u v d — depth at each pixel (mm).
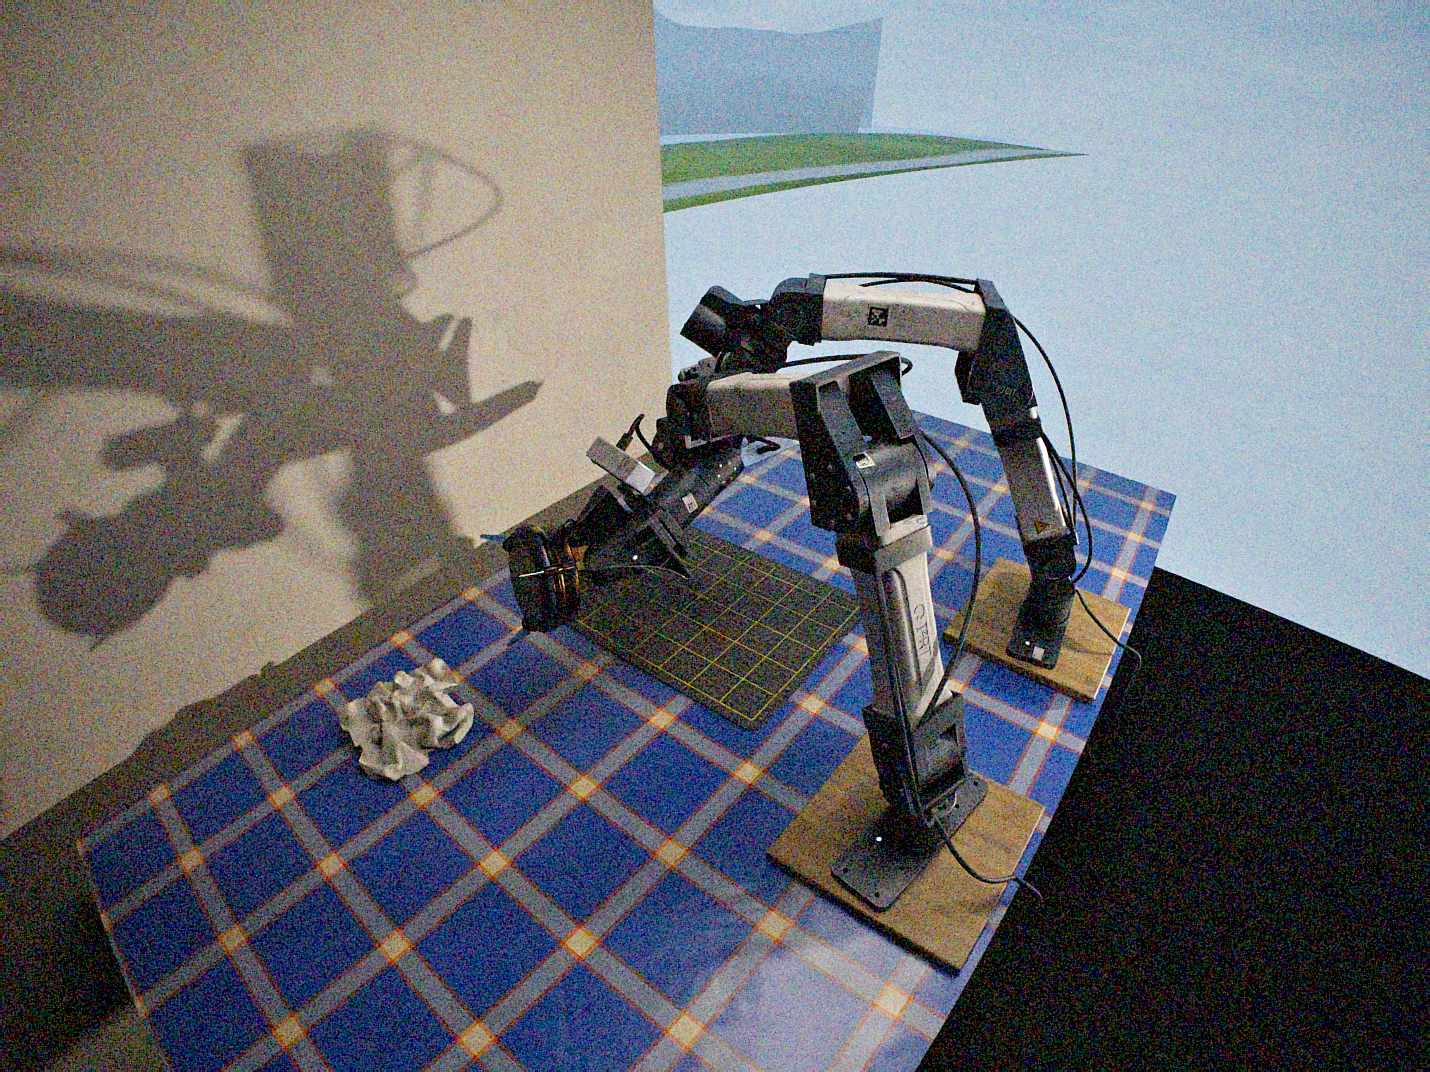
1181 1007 1103
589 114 1030
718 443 776
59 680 699
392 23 740
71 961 775
